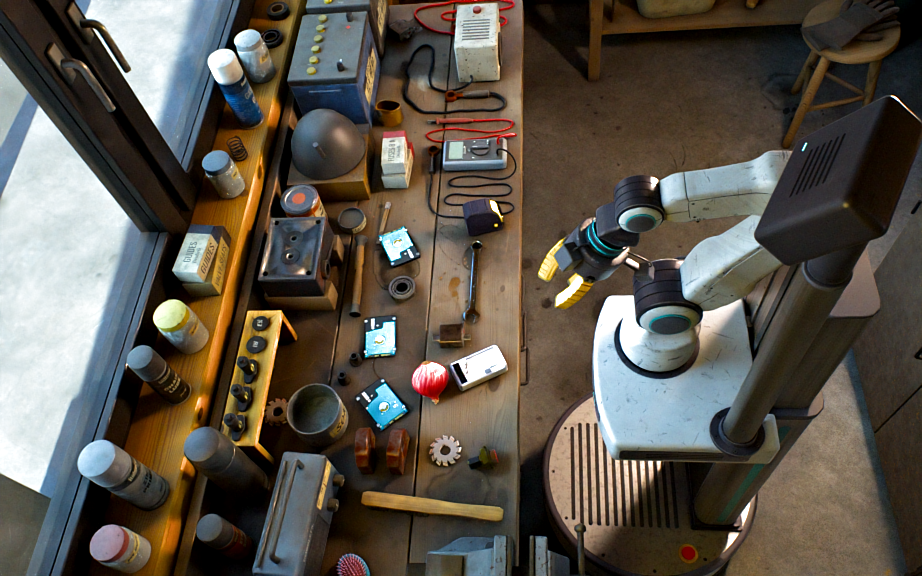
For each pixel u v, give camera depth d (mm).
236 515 1494
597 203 2861
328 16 1982
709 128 2993
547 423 2422
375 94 2059
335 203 1889
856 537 2139
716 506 1814
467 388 1578
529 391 2488
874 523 2153
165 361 1413
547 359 2541
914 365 1954
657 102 3097
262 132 1856
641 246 2737
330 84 1872
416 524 1445
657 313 1212
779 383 1057
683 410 1322
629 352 1355
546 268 1230
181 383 1458
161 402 1491
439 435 1534
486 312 1674
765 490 2236
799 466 2261
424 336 1660
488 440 1517
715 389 1336
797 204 727
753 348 1379
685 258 1261
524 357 2555
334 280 1766
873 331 2201
